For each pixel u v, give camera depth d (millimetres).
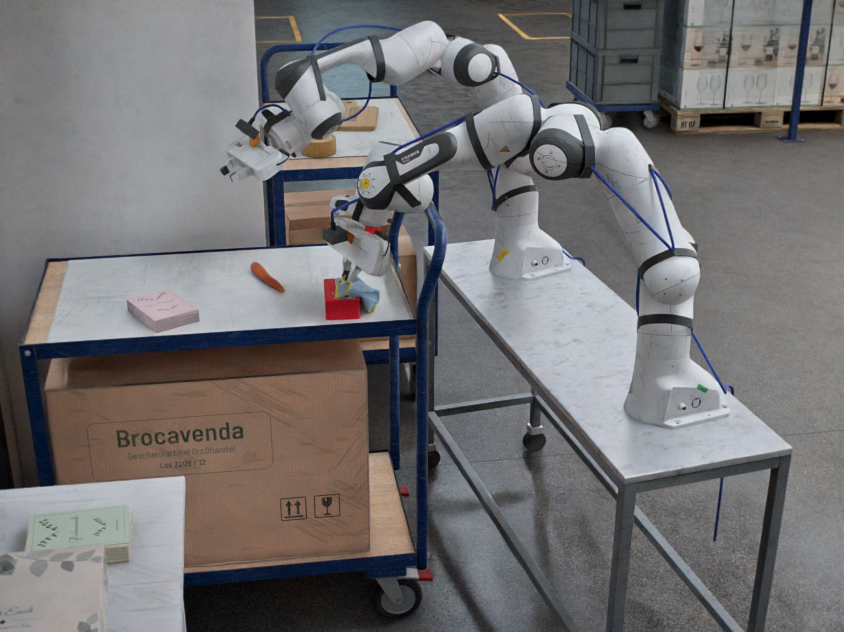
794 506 3575
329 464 2877
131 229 3135
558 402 2645
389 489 3255
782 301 4951
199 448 2806
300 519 2927
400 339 4102
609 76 7080
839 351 4527
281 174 3716
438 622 3095
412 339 4102
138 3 2907
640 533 3454
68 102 2977
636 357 2556
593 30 7060
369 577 2991
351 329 2706
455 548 3390
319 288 2895
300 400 2795
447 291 5039
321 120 2792
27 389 2639
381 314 2759
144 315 2696
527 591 3212
